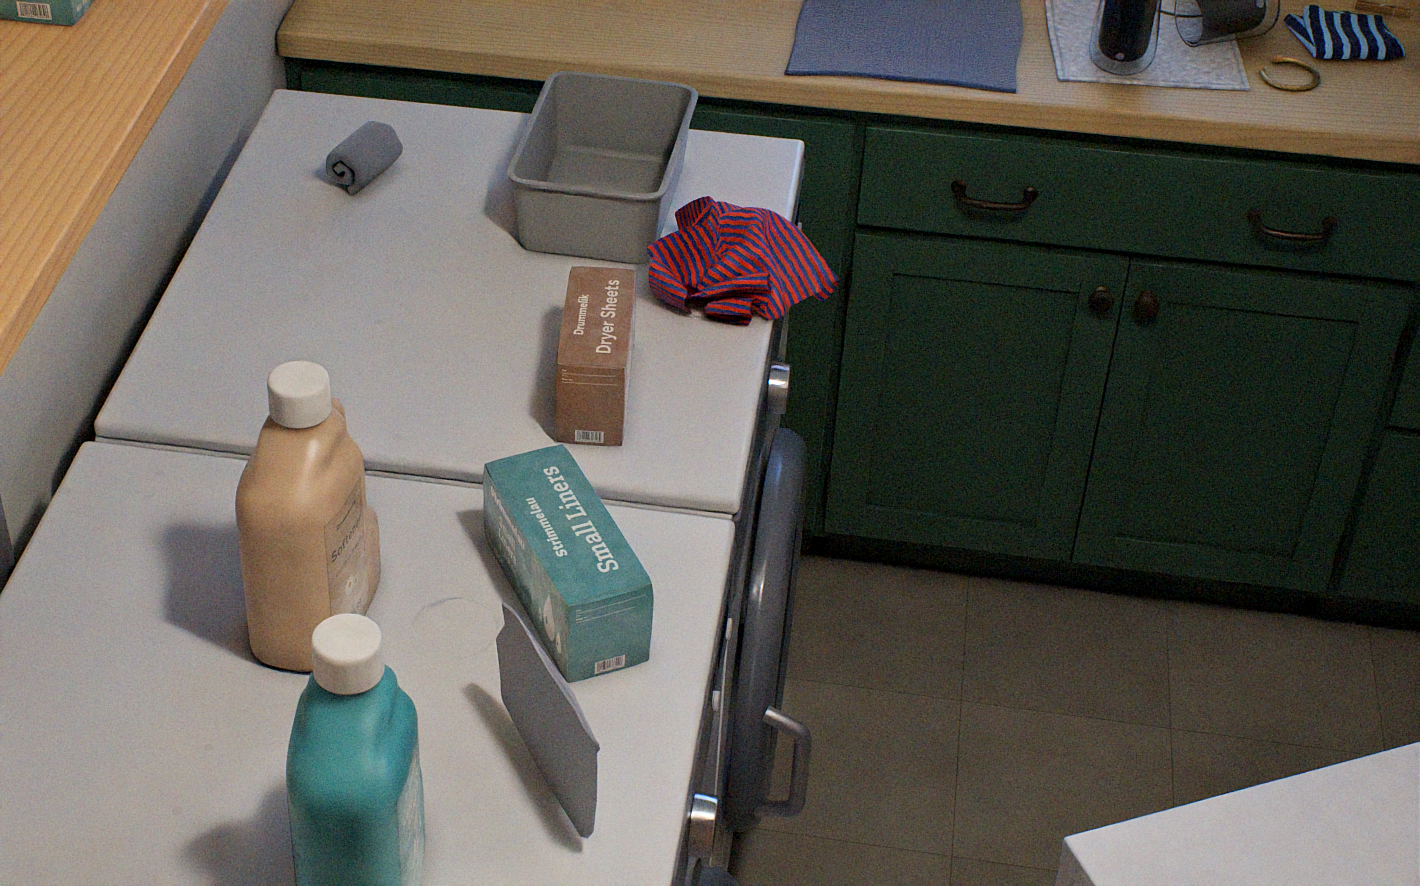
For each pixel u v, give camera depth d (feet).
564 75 8.733
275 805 6.276
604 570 6.560
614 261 8.323
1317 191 9.698
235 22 9.564
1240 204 9.806
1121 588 11.661
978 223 10.113
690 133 9.015
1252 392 10.426
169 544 7.118
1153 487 10.869
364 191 8.691
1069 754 10.790
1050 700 11.067
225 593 6.943
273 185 8.725
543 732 6.249
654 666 6.694
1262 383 10.386
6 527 7.208
